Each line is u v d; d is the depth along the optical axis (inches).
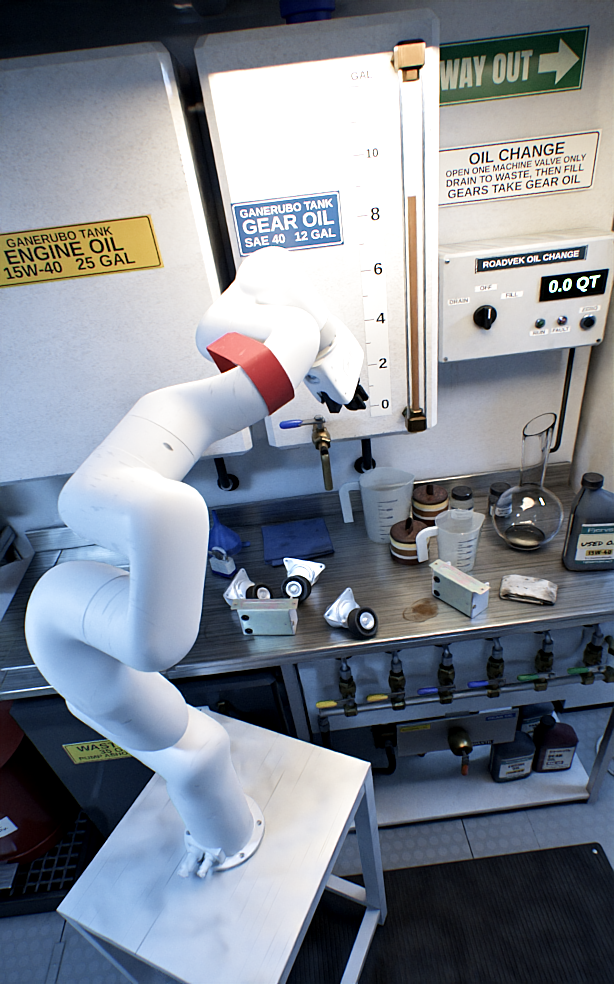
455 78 38.69
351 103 29.55
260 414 23.99
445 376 51.70
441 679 49.86
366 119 30.02
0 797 55.42
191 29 36.15
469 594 43.94
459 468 57.77
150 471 21.59
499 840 61.94
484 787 65.06
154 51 27.75
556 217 44.47
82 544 58.83
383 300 35.70
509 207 43.78
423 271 32.82
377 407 40.07
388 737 67.67
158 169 30.63
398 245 33.89
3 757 54.70
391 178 31.78
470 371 51.60
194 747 28.63
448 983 52.09
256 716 50.71
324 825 36.27
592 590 46.37
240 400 22.92
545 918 55.43
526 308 44.09
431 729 57.11
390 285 35.24
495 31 37.42
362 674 51.46
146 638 20.27
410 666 51.34
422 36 28.21
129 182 30.88
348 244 33.64
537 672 50.78
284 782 38.96
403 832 63.70
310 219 32.63
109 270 33.36
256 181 31.34
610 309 48.81
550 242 41.48
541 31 37.57
